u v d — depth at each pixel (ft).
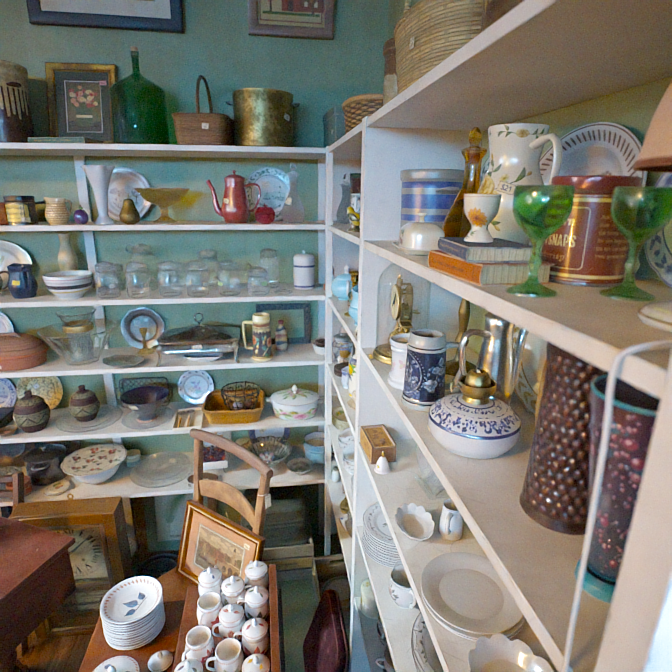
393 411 4.241
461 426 2.254
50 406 6.856
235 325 7.046
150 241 6.517
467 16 2.372
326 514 7.002
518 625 2.334
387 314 3.965
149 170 6.256
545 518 1.806
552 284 1.877
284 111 5.592
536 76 1.998
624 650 1.043
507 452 2.368
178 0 5.640
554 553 1.685
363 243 3.753
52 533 4.988
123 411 6.895
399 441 4.290
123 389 7.023
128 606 3.664
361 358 4.044
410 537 2.961
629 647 1.027
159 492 6.494
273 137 5.585
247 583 3.737
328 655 5.281
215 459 6.934
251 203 6.490
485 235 2.041
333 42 6.149
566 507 1.750
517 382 2.990
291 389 6.934
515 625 2.338
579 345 1.188
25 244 6.277
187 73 5.994
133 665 3.284
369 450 3.934
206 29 5.884
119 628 3.458
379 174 3.624
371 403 4.184
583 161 2.464
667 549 0.922
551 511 1.783
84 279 5.753
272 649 2.922
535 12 1.321
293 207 6.577
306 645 5.997
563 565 1.628
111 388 6.967
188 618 3.562
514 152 2.273
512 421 2.293
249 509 5.233
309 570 7.297
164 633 3.755
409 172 3.260
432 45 2.543
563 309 1.446
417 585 2.680
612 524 1.395
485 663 2.158
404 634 3.391
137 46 5.820
